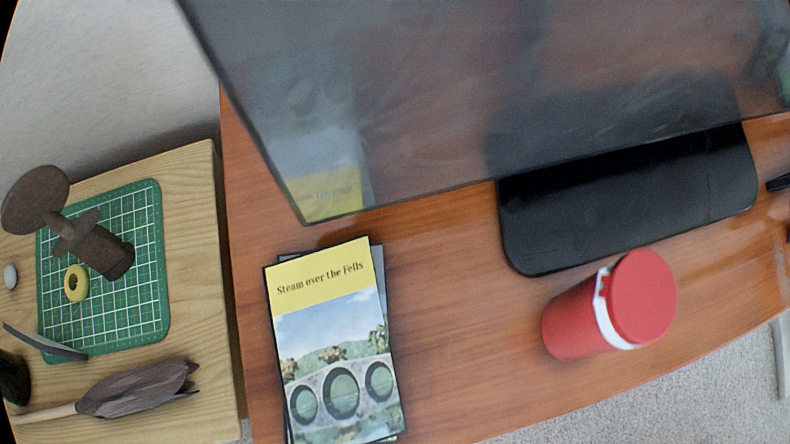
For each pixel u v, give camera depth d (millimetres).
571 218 626
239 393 781
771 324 1159
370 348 582
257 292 622
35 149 754
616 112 477
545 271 613
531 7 296
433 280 625
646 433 1115
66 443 708
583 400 596
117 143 845
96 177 800
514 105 415
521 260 616
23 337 617
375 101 357
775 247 631
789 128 671
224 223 851
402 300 621
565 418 1126
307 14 257
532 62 357
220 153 997
